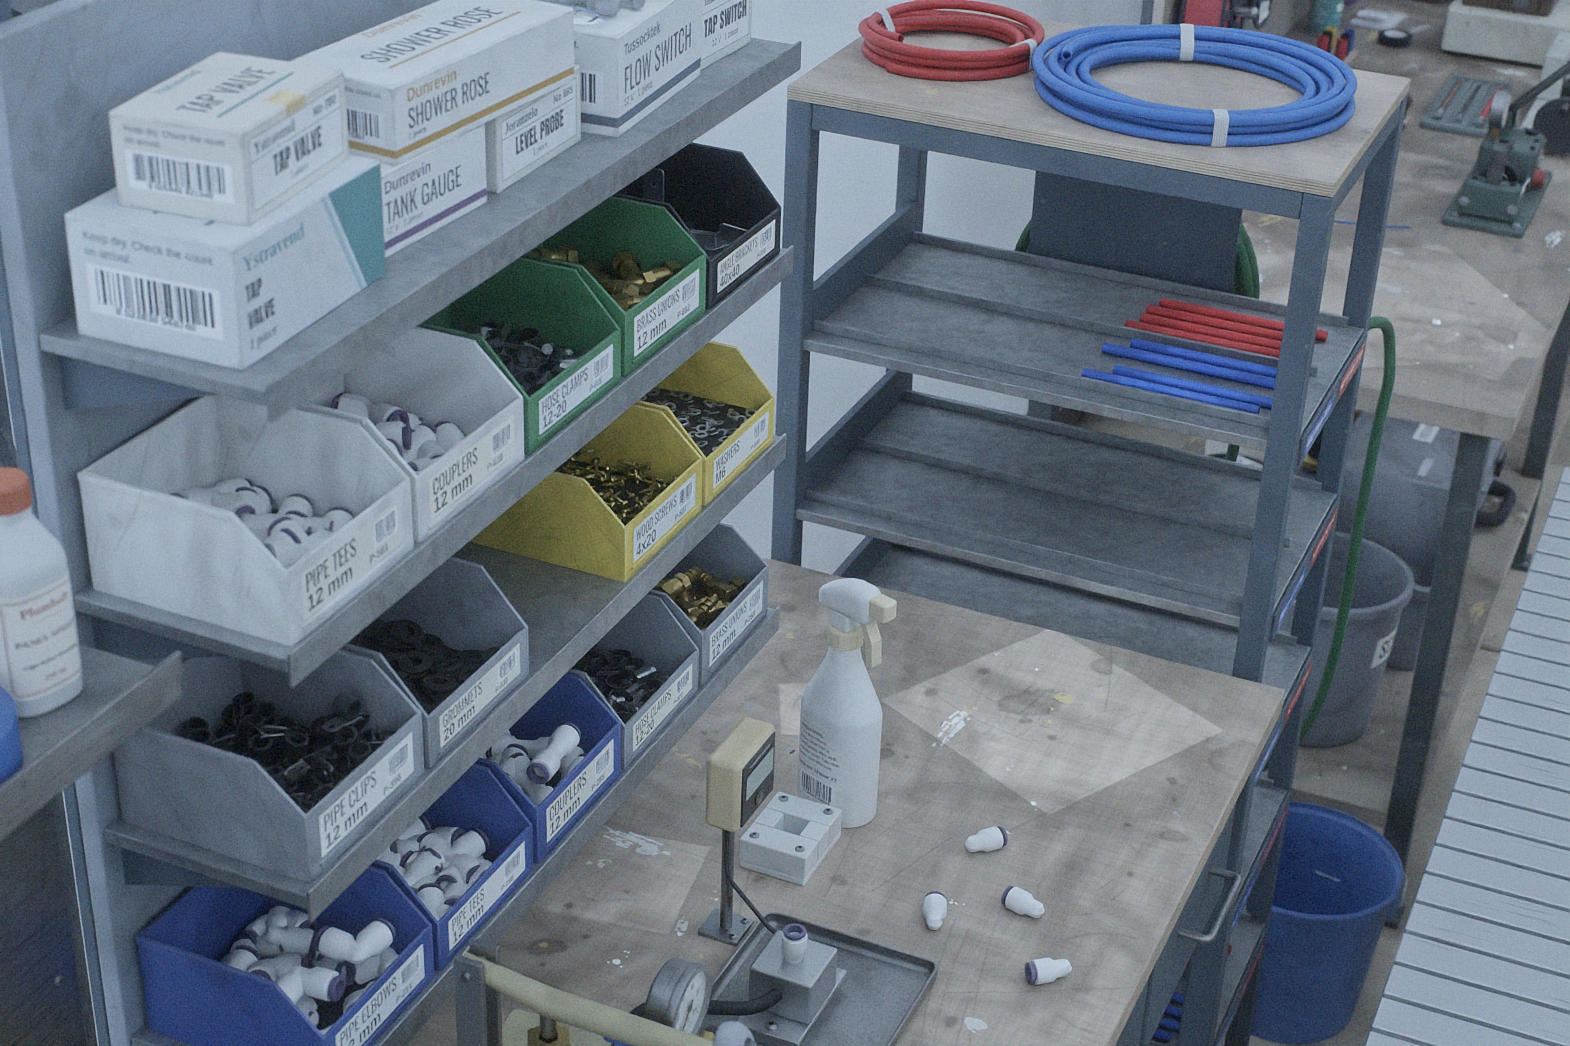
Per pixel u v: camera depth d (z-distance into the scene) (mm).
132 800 1660
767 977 2059
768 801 2393
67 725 1445
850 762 2318
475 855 1938
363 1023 1739
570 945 2183
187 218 1445
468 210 1684
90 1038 2244
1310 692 3715
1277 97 2591
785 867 2271
